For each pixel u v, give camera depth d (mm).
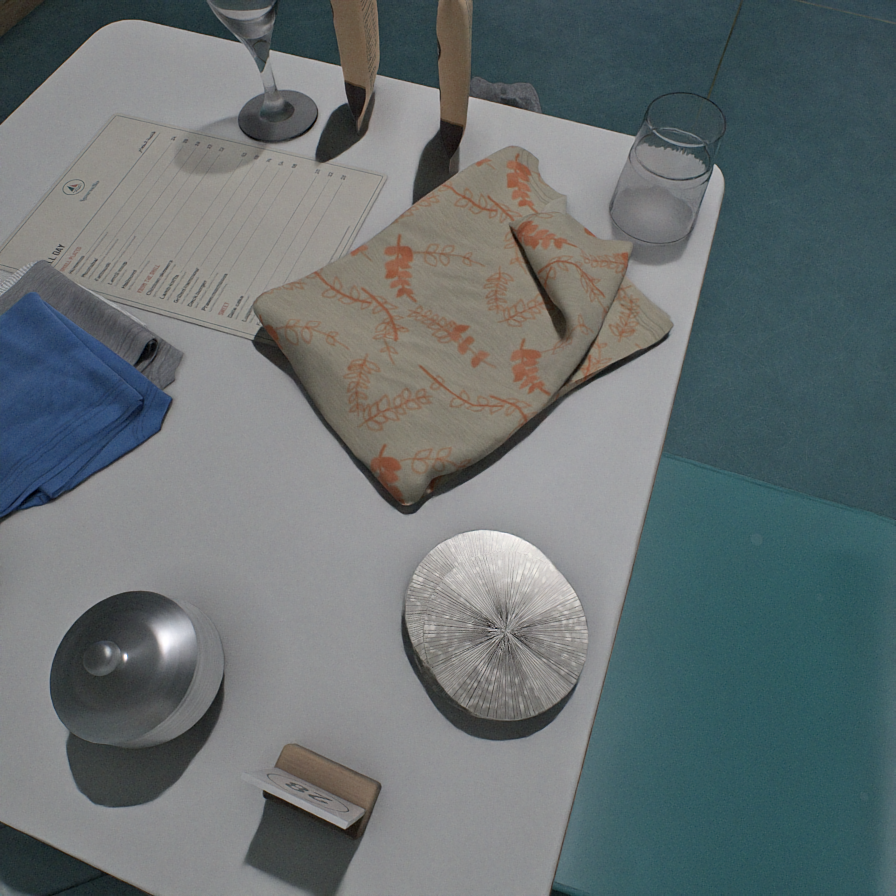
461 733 383
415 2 1963
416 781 372
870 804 619
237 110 630
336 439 470
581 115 1734
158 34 685
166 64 662
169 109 630
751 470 1270
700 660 681
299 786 327
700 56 1858
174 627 343
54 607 413
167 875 349
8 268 537
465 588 400
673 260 549
